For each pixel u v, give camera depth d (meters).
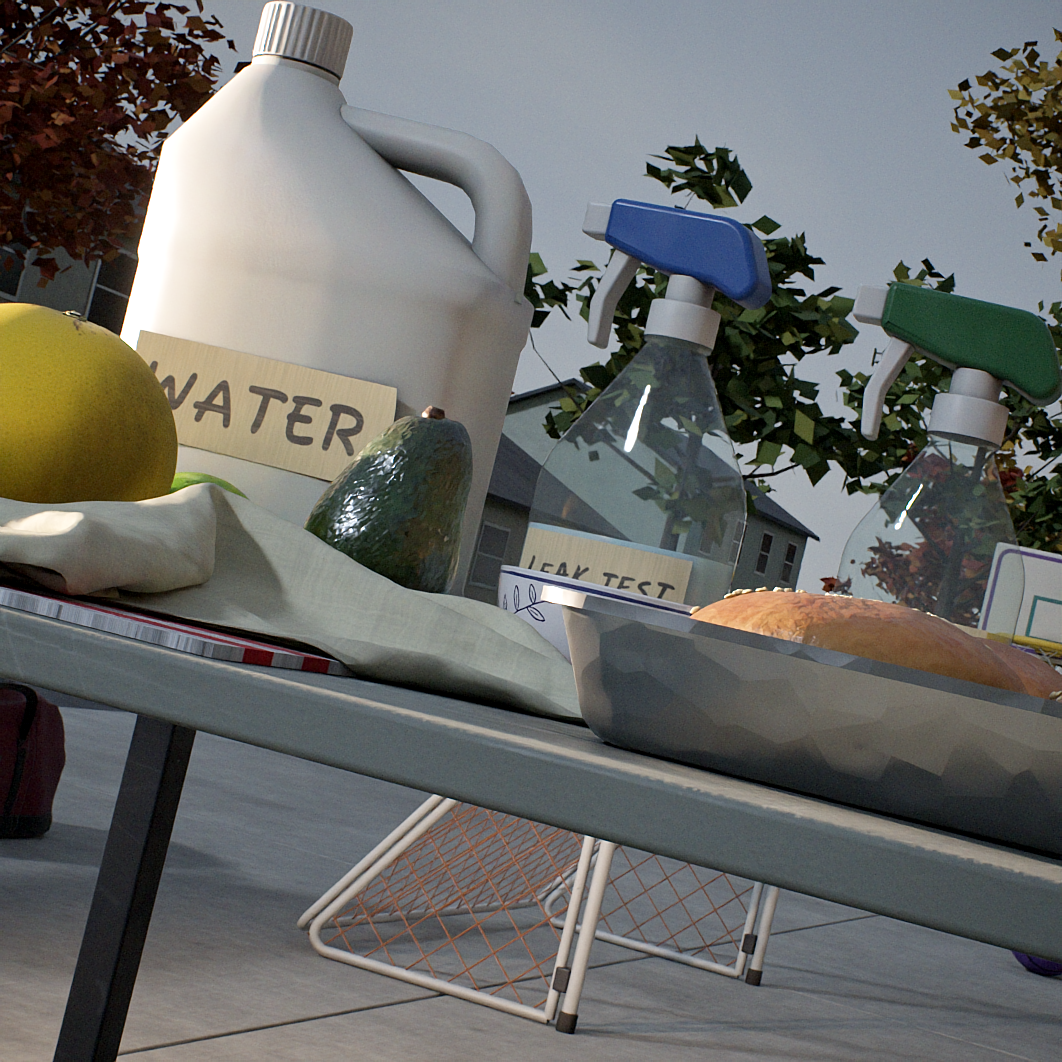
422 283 1.023
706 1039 3.855
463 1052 3.271
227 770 6.495
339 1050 3.090
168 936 3.650
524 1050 3.390
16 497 0.869
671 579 1.005
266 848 5.000
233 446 1.038
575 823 0.542
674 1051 3.671
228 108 1.069
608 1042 3.615
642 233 1.051
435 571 0.910
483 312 1.034
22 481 0.867
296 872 4.731
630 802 0.537
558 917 4.979
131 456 0.887
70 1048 1.153
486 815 6.950
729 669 0.605
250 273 1.045
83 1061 1.150
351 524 0.901
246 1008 3.226
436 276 1.023
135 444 0.888
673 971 4.564
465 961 4.088
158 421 0.903
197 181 1.060
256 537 0.818
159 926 3.722
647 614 0.605
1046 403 0.988
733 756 0.610
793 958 5.213
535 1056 3.364
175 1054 2.843
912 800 0.593
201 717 0.581
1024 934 0.501
